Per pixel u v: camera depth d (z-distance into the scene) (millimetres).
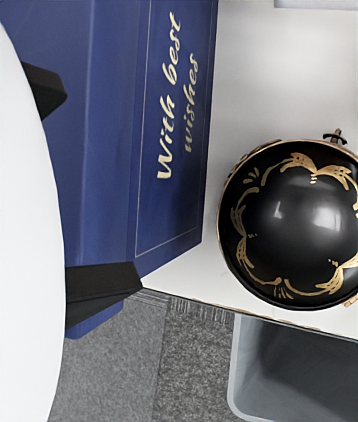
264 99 232
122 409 1339
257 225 184
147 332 1286
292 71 226
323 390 861
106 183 144
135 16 149
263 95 232
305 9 221
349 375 912
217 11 233
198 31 212
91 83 130
